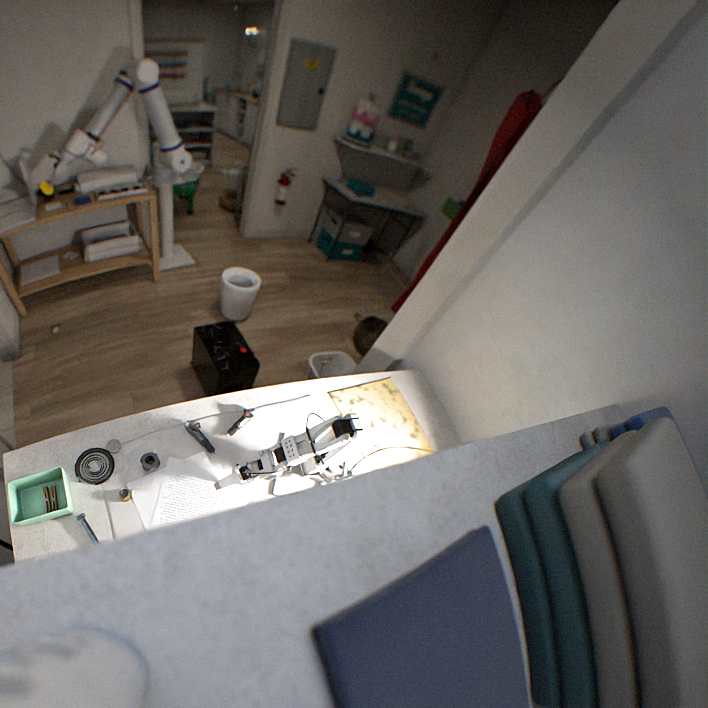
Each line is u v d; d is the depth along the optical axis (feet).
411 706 0.502
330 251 6.781
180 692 0.609
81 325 6.567
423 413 2.552
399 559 0.654
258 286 5.458
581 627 0.380
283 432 2.509
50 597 0.660
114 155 4.352
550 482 0.464
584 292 0.745
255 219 6.753
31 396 6.138
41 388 6.174
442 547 0.655
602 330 0.736
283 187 5.461
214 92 8.887
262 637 0.630
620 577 0.283
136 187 4.396
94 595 0.659
